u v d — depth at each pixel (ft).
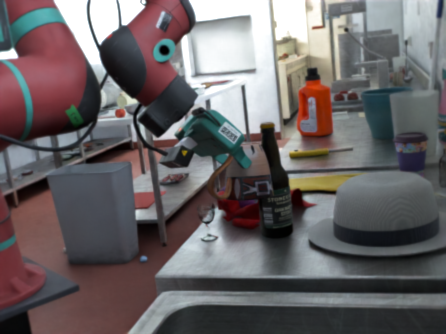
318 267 3.174
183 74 20.472
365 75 11.022
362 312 2.692
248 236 3.818
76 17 25.862
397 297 2.714
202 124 3.014
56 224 15.536
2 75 2.764
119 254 11.919
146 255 12.317
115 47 3.021
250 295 2.919
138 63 3.032
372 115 6.569
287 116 28.384
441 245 3.219
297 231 3.805
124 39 3.028
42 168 20.617
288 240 3.655
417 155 4.595
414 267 3.029
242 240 3.754
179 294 3.029
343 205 3.447
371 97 6.494
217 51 25.208
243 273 3.211
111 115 13.009
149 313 2.840
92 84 3.168
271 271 3.193
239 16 24.572
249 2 23.653
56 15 3.262
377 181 3.575
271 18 23.559
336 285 3.043
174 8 3.174
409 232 3.301
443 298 2.654
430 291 2.915
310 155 6.129
